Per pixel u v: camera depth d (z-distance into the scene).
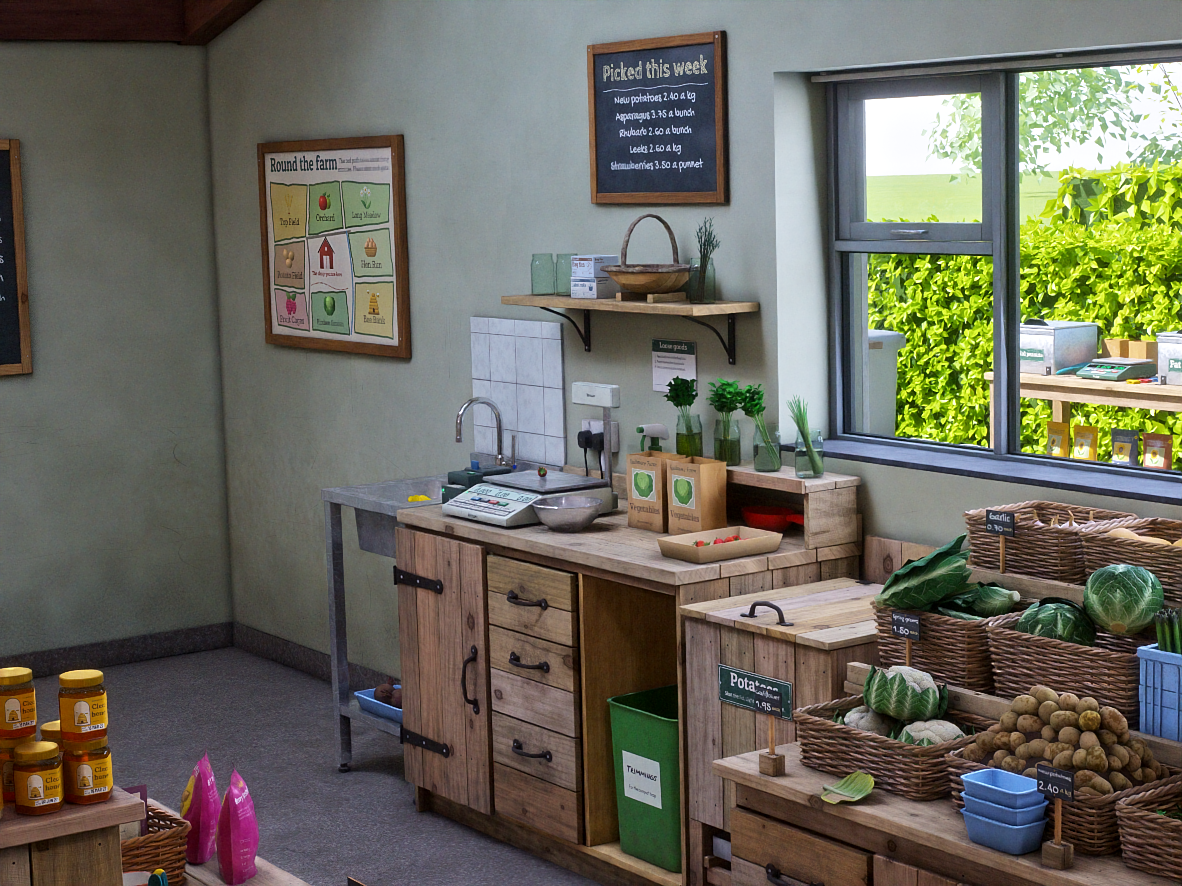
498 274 6.735
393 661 7.525
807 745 4.357
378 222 7.279
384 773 6.680
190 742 7.108
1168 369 10.489
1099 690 4.099
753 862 4.399
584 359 6.395
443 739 6.033
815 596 5.147
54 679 8.067
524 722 5.701
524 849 5.877
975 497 5.119
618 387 5.928
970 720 4.302
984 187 5.260
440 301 7.036
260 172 7.934
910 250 5.476
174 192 8.264
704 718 5.055
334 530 6.599
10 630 8.030
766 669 4.847
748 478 5.472
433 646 6.031
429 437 7.176
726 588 5.201
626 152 6.102
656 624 5.608
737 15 5.667
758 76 5.622
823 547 5.367
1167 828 3.596
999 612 4.513
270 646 8.295
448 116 6.888
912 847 4.032
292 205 7.777
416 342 7.187
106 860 3.241
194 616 8.471
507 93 6.597
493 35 6.630
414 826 6.124
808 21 5.442
